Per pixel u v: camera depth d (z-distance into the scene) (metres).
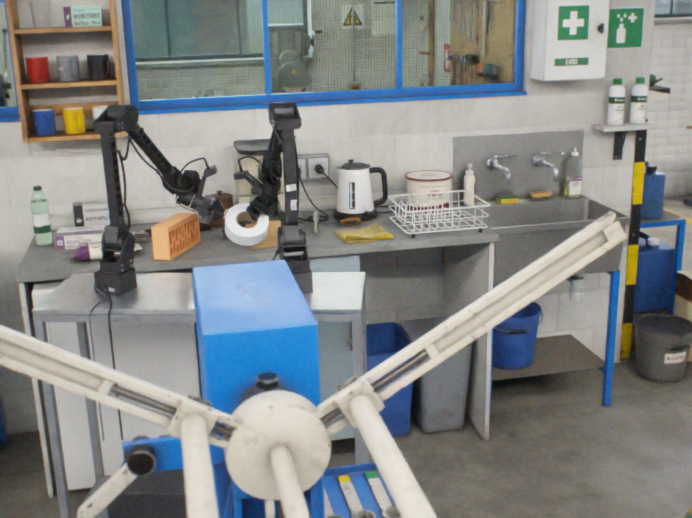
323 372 3.352
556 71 3.679
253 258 3.144
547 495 3.218
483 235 3.317
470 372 3.723
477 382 3.645
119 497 2.849
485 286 3.457
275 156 2.943
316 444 1.395
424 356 1.395
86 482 3.251
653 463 3.414
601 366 3.859
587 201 3.936
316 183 3.749
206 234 3.424
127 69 3.486
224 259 3.122
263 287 1.707
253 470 1.384
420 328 3.881
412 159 3.810
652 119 7.431
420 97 3.727
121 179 3.567
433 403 3.641
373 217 3.586
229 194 3.558
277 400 1.378
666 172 7.605
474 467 3.420
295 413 1.371
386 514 1.834
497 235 3.325
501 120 3.849
